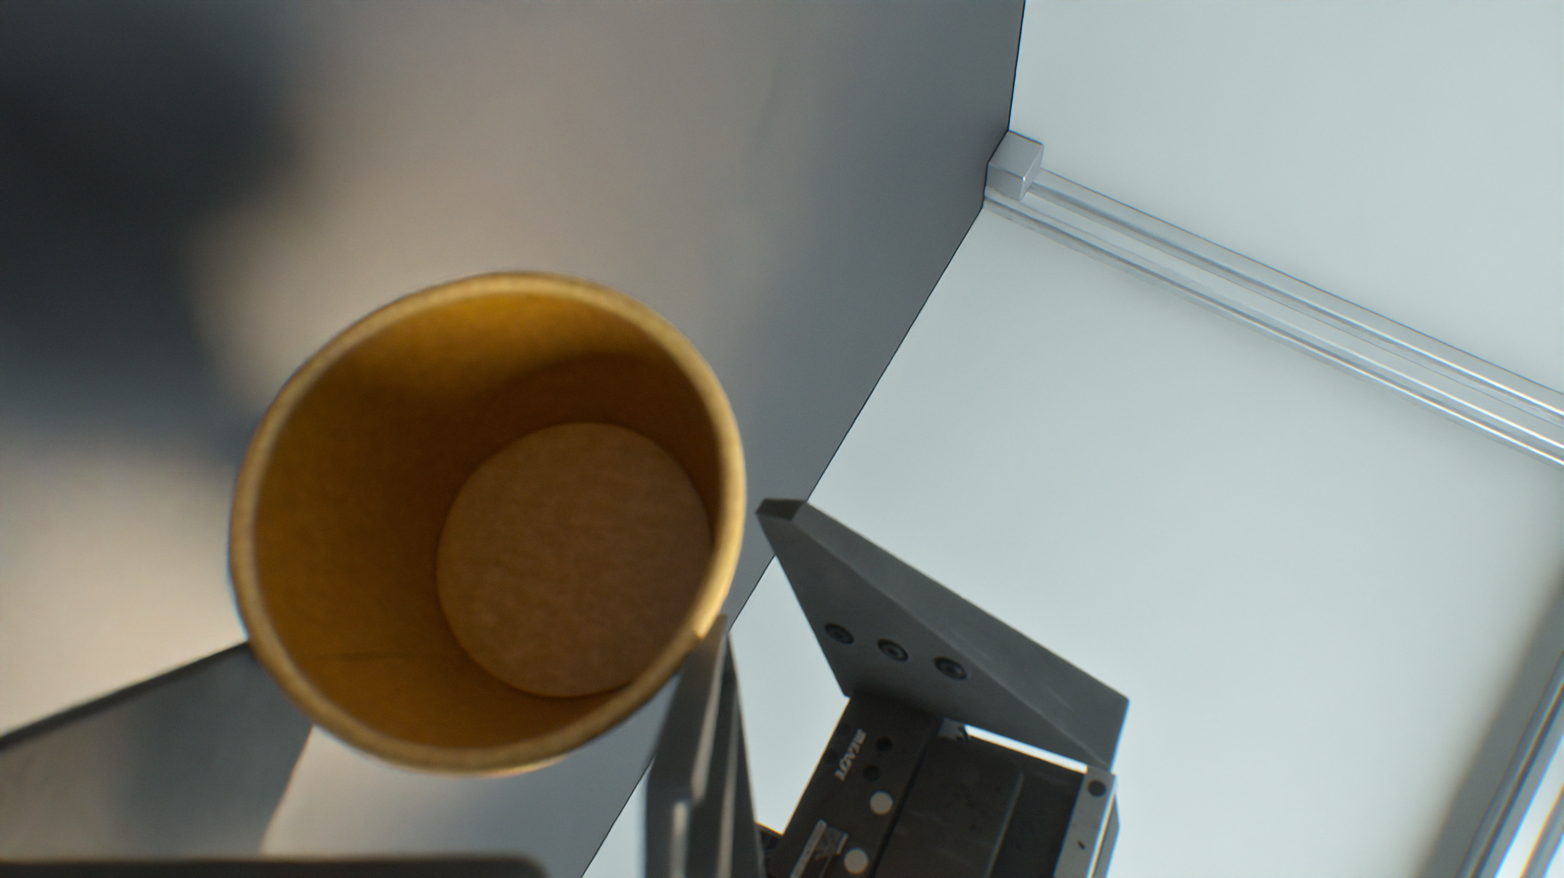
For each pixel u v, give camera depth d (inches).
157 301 6.87
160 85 6.12
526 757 4.54
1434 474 28.22
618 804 29.37
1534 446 27.37
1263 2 19.92
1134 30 22.84
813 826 8.56
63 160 5.83
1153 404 30.23
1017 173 29.63
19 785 3.24
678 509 6.93
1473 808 26.02
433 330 5.54
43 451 6.67
